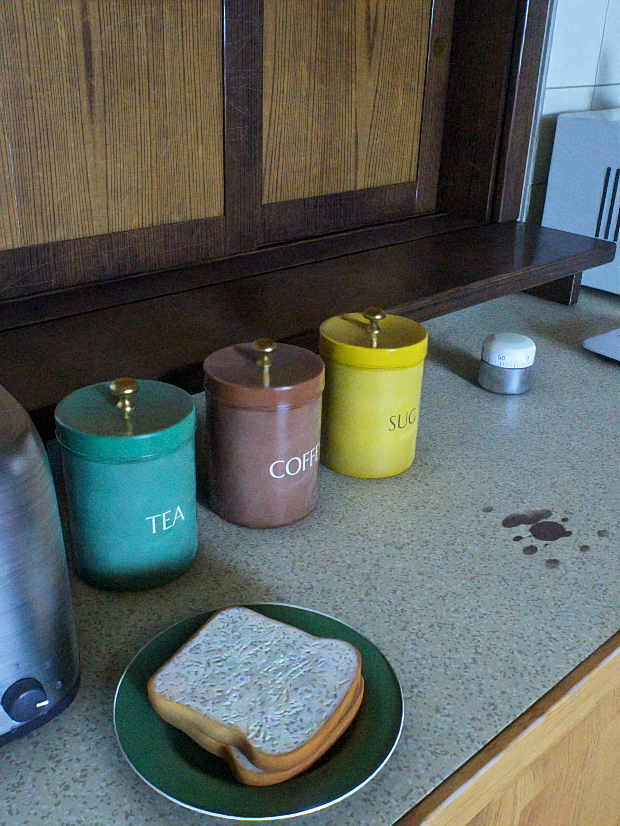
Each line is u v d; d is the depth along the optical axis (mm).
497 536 728
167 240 1062
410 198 1386
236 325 897
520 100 1296
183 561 657
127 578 635
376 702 526
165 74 987
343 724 503
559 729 570
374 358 754
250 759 469
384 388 769
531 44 1268
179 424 605
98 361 795
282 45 1113
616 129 1265
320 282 1048
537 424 931
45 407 703
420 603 642
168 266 1076
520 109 1304
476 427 919
